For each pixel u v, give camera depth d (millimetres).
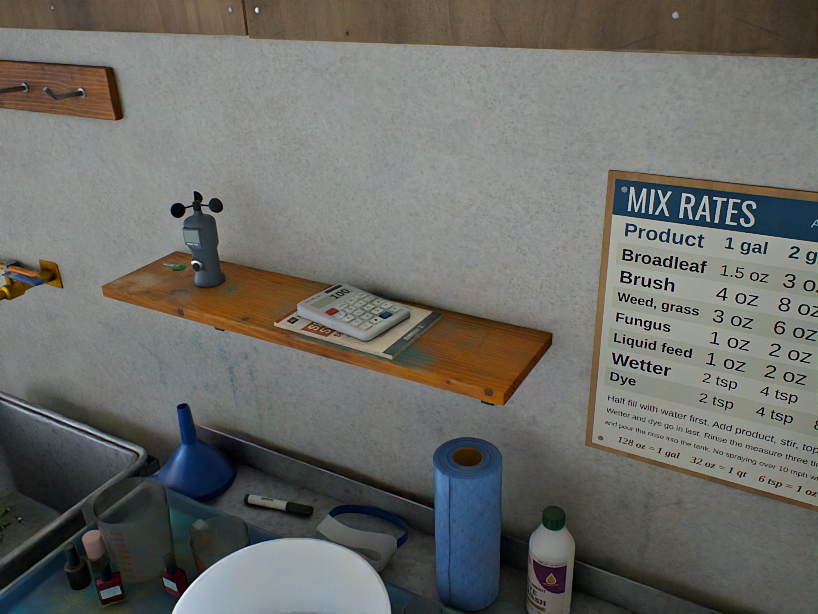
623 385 1035
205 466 1425
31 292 1725
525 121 954
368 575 930
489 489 1063
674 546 1108
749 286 893
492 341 1047
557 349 1070
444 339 1058
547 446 1151
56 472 1790
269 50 1109
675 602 1099
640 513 1115
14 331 1839
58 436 1725
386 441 1329
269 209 1241
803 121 798
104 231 1491
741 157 843
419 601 1141
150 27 1195
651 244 932
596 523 1165
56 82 1351
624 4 831
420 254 1123
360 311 1095
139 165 1358
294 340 1082
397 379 1253
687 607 1092
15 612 1187
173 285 1261
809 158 809
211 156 1258
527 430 1158
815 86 779
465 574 1126
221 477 1437
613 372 1034
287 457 1428
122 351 1635
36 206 1574
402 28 977
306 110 1120
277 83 1127
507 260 1051
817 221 827
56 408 1892
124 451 1608
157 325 1531
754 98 812
